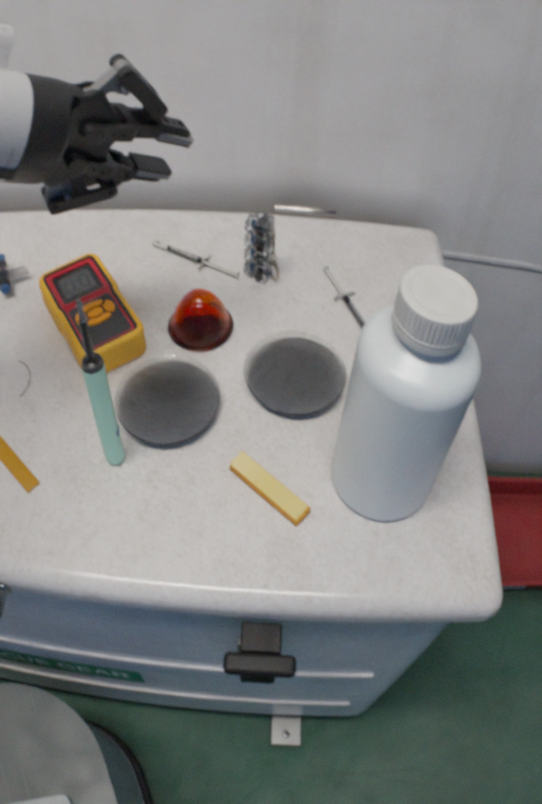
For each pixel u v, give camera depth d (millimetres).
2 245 709
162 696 835
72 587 471
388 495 474
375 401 407
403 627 531
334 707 836
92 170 416
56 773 623
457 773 896
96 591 471
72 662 717
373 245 728
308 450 552
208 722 947
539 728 937
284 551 493
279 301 661
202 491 523
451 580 482
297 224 744
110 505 510
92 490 517
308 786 887
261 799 871
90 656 666
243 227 736
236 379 595
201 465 538
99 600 479
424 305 364
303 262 701
